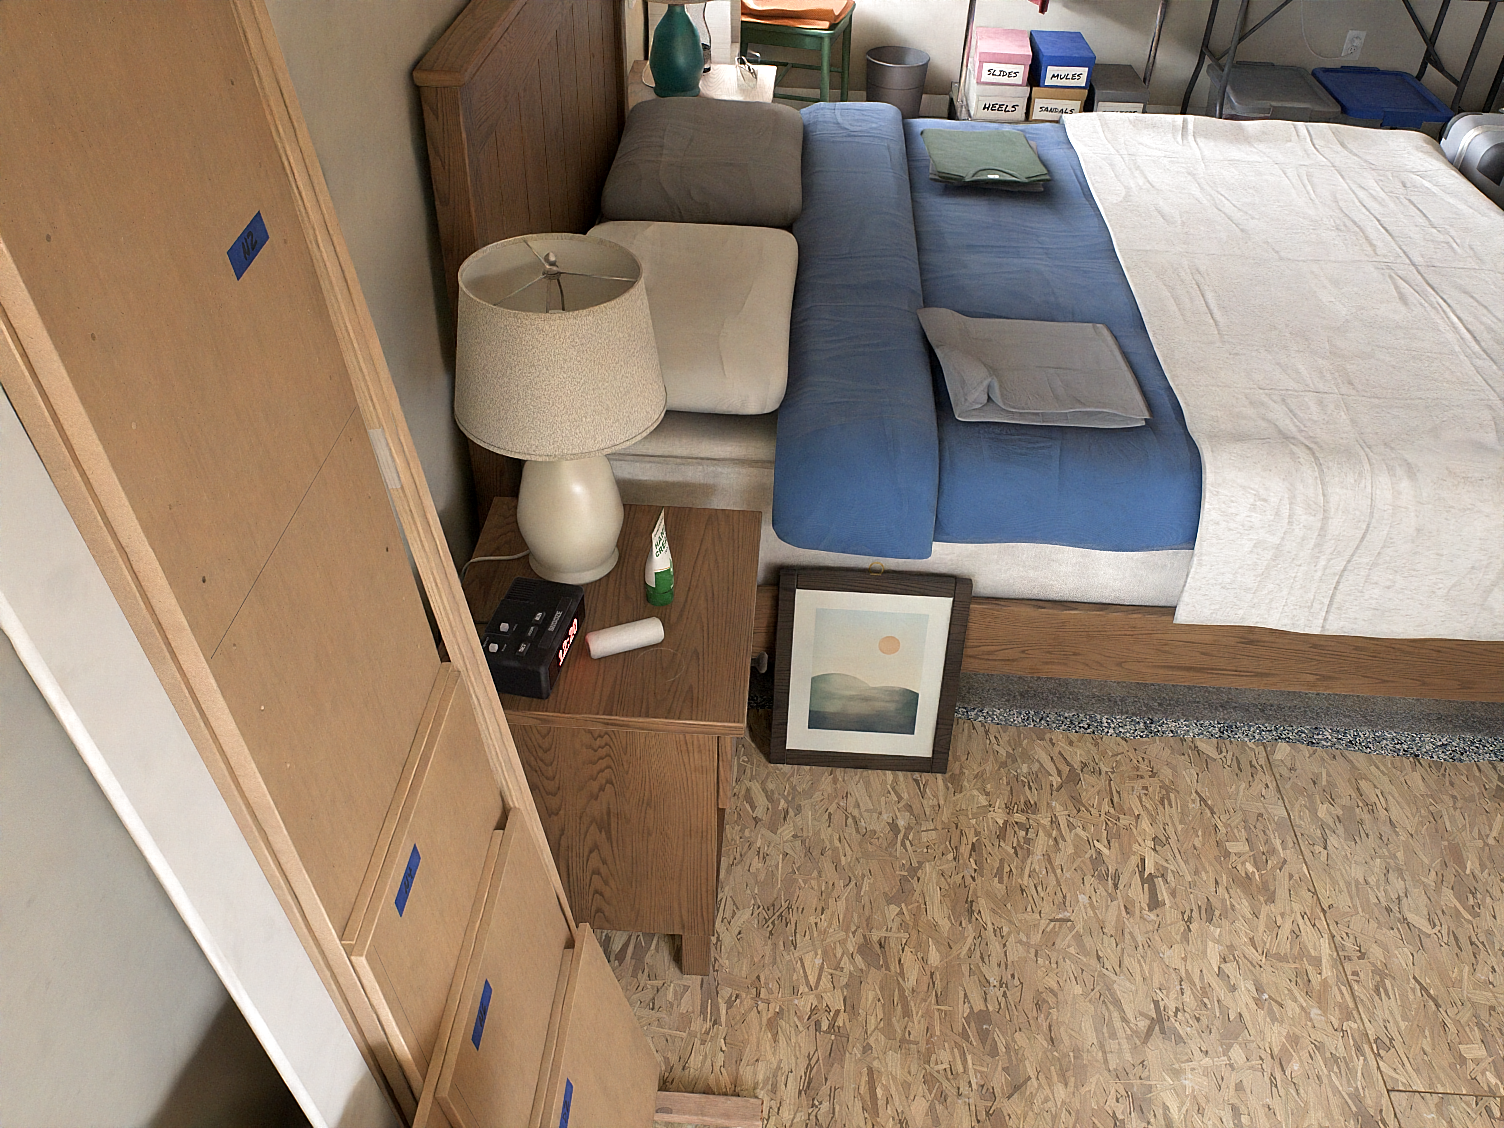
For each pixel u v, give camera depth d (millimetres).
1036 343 2232
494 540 1859
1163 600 2174
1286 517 1929
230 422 923
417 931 1199
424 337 1805
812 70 5039
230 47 938
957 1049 1889
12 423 717
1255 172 2910
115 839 1028
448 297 1838
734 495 2081
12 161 692
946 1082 1847
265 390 978
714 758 1643
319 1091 1060
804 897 2096
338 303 1120
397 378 1693
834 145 2912
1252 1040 1916
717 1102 1793
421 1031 1201
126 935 1054
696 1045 1881
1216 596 2032
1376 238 2638
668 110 2905
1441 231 2682
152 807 837
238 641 925
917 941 2036
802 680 2240
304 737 1028
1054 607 2164
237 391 934
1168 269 2484
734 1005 1935
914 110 4879
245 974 948
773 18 4490
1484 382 2171
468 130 1699
